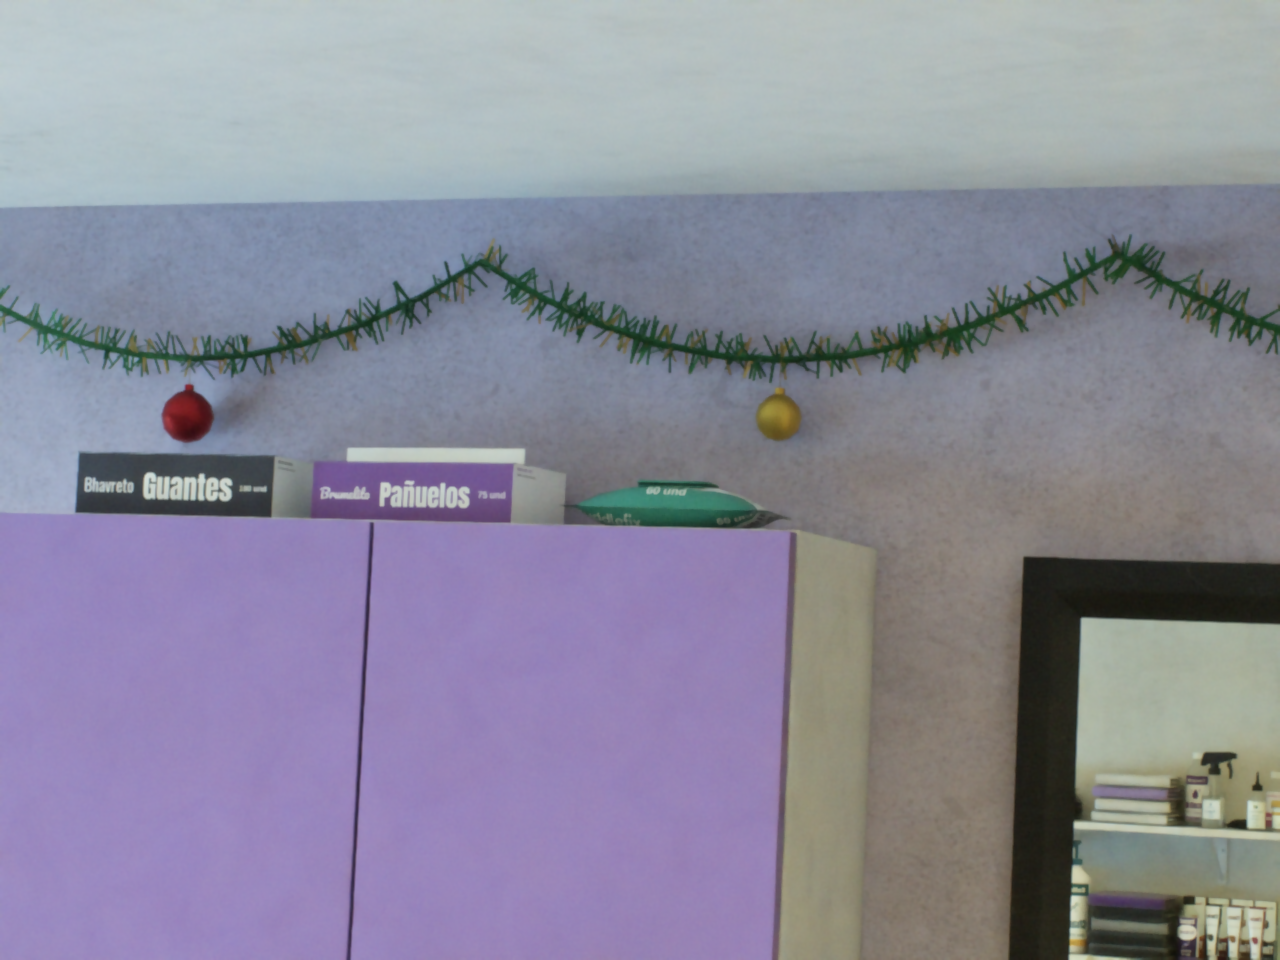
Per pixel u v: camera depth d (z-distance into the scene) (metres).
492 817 2.677
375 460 2.902
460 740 2.694
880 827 2.828
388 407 3.050
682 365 2.940
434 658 2.710
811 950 2.674
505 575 2.693
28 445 3.198
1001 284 2.832
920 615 2.832
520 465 2.800
